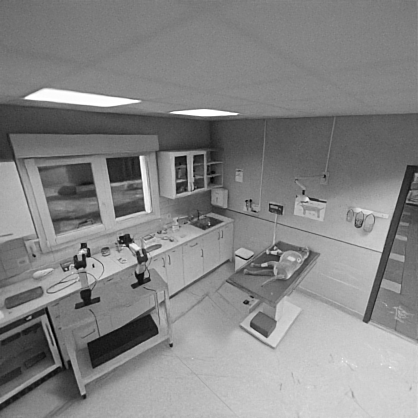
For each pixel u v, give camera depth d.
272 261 2.592
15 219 1.919
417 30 0.489
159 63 0.745
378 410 2.020
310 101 1.522
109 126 2.631
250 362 2.430
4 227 1.876
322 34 0.515
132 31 0.512
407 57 0.655
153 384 2.204
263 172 3.422
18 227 1.946
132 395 2.109
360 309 2.971
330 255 3.056
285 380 2.256
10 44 0.601
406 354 2.543
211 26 0.483
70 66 0.792
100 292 2.184
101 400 2.066
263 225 3.666
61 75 0.919
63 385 2.184
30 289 2.145
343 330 2.846
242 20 0.457
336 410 2.015
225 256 4.119
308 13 0.427
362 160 2.542
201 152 3.405
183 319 2.980
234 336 2.740
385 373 2.336
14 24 0.488
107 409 1.999
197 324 2.905
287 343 2.657
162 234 3.407
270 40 0.552
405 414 1.993
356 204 2.693
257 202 3.632
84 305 2.004
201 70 0.820
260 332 2.689
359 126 2.481
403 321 2.998
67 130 2.328
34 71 0.863
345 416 1.973
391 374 2.327
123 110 2.310
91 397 2.088
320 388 2.189
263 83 1.012
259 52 0.632
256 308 3.104
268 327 2.669
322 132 2.742
